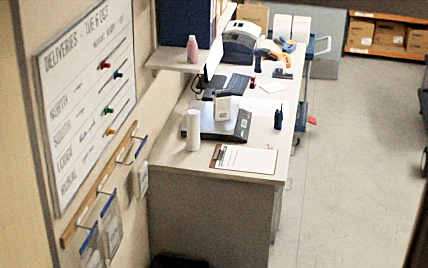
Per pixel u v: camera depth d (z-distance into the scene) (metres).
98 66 1.960
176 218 2.894
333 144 4.735
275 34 4.388
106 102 2.090
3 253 1.221
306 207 3.985
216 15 2.723
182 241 2.968
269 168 2.720
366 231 3.775
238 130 2.948
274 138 2.970
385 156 4.600
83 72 1.838
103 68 1.980
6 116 1.200
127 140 2.393
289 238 3.695
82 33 1.787
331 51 5.662
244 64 3.765
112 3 2.018
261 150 2.856
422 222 1.326
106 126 2.121
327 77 5.810
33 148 1.444
